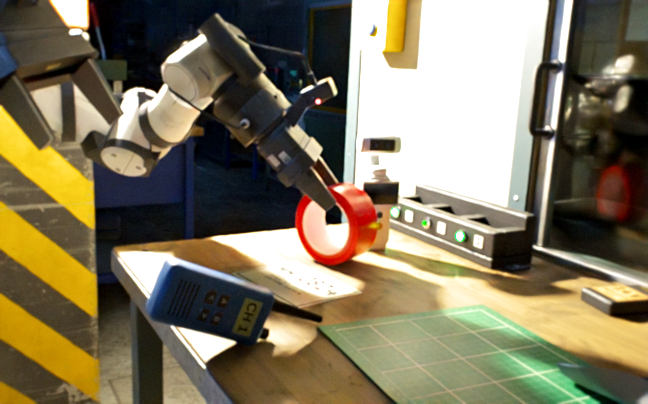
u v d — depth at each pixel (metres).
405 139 1.275
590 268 0.919
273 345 0.634
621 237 0.961
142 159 1.018
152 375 0.951
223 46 0.820
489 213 0.992
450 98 1.150
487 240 0.912
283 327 0.679
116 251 0.922
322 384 0.561
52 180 1.539
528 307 0.770
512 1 1.008
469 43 1.099
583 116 1.790
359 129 1.420
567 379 0.584
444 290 0.817
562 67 0.943
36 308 1.582
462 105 1.124
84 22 1.503
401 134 1.286
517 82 1.010
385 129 1.333
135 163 1.023
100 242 3.547
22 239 1.532
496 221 0.980
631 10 3.359
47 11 0.581
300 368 0.589
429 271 0.891
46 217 1.549
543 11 0.949
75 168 1.559
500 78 1.041
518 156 1.011
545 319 0.734
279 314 0.714
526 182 1.000
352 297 0.777
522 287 0.842
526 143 0.995
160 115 0.963
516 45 1.007
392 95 1.303
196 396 2.311
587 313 0.759
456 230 0.968
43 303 1.588
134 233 3.760
